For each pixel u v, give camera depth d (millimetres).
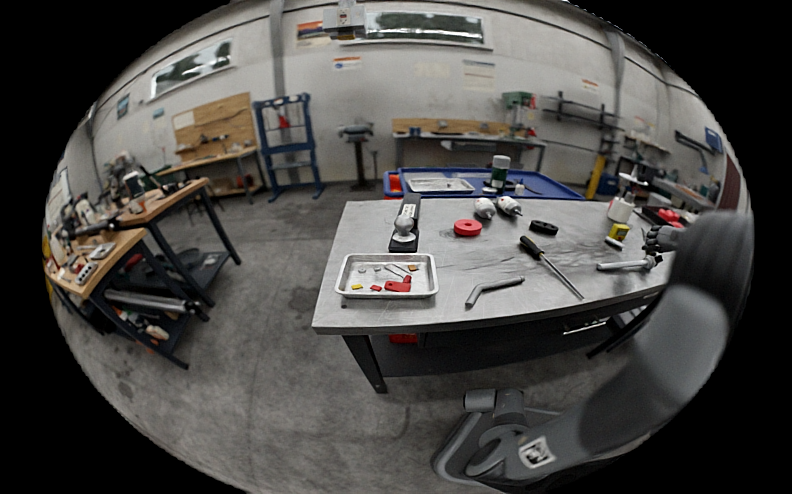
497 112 2763
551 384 880
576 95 2427
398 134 2638
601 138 2916
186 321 1053
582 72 2091
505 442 146
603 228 680
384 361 902
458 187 1058
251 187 3236
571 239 620
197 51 1495
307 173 3312
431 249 591
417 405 866
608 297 409
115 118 1752
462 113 2791
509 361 862
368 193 3115
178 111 2228
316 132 2890
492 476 102
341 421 779
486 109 2738
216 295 1479
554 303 415
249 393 856
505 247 592
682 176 2608
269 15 1218
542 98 2547
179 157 2796
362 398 902
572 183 3559
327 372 1028
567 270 501
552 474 116
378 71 2327
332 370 1040
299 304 1449
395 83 2467
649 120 2452
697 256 65
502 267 523
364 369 642
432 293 424
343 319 405
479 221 717
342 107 2669
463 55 2147
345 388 949
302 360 1083
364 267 529
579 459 57
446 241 622
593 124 2753
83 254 570
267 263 1828
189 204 3271
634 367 81
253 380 933
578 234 645
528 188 1073
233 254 1729
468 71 2329
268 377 964
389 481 465
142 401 538
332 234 2209
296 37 1780
